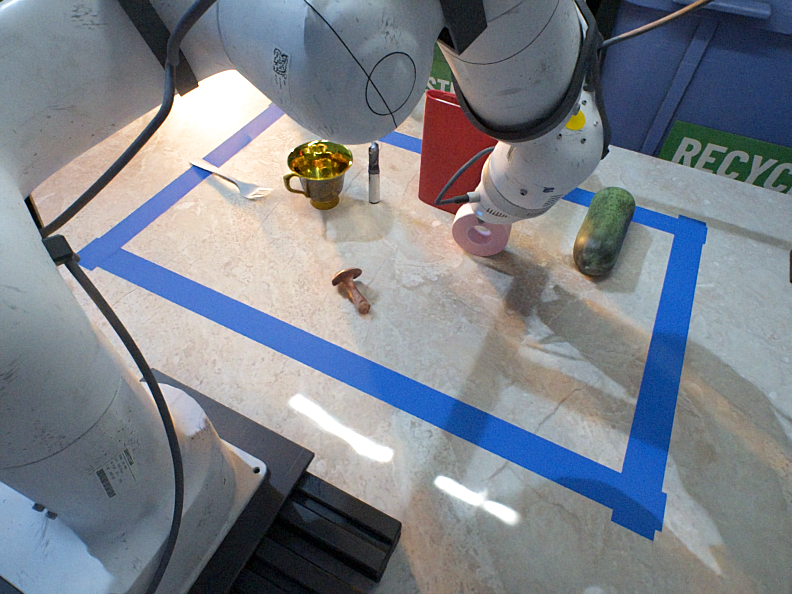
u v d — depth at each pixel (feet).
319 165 2.230
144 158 2.436
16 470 0.768
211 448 1.118
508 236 1.953
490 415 1.619
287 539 1.369
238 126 2.632
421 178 2.201
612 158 2.538
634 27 2.524
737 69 2.453
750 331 1.863
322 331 1.812
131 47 0.874
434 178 2.150
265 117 2.692
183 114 2.691
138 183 2.315
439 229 2.171
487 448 1.548
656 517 1.430
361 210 2.236
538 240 2.143
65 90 0.855
